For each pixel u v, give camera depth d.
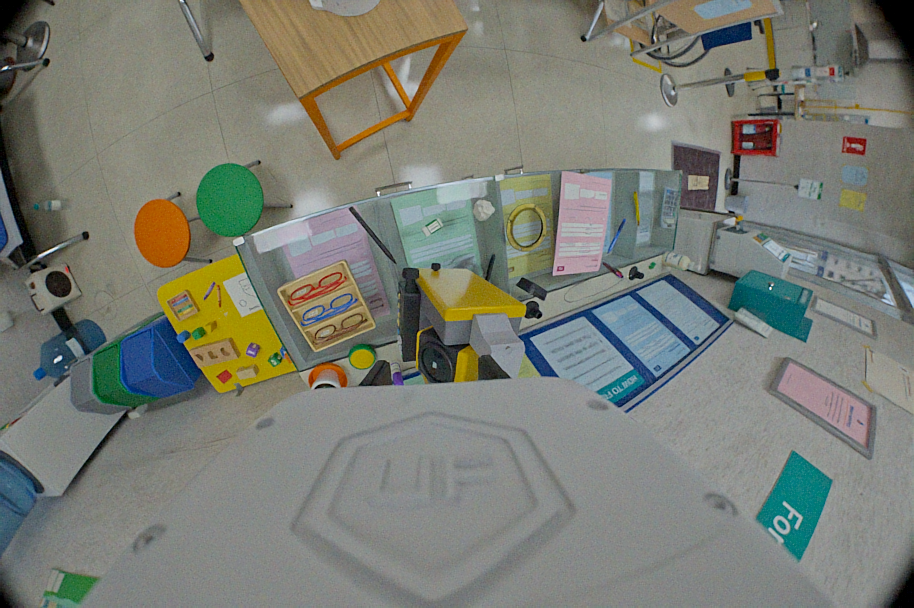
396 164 1.163
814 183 1.182
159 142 0.685
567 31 1.038
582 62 1.159
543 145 1.349
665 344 0.643
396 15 0.356
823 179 1.111
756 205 2.052
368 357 0.585
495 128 1.226
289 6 0.277
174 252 0.740
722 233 0.879
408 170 1.194
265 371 0.880
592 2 0.954
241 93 0.760
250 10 0.251
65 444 0.357
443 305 0.298
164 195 0.799
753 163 1.878
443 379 0.326
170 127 0.681
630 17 0.765
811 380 0.351
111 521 0.292
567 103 1.266
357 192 1.161
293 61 0.343
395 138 1.105
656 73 1.313
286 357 0.811
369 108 1.001
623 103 1.364
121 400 0.571
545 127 1.301
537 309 0.684
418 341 0.344
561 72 1.163
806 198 1.321
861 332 0.342
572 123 1.335
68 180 0.482
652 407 0.512
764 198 1.913
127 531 0.288
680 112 1.542
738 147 1.908
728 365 0.532
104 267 0.754
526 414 0.052
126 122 0.554
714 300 0.830
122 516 0.320
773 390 0.390
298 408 0.057
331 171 1.076
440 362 0.321
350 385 0.626
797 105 1.196
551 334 0.715
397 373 0.582
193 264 0.989
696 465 0.353
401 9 0.351
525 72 1.117
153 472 0.483
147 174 0.717
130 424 0.694
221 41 0.596
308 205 1.105
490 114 1.183
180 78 0.596
